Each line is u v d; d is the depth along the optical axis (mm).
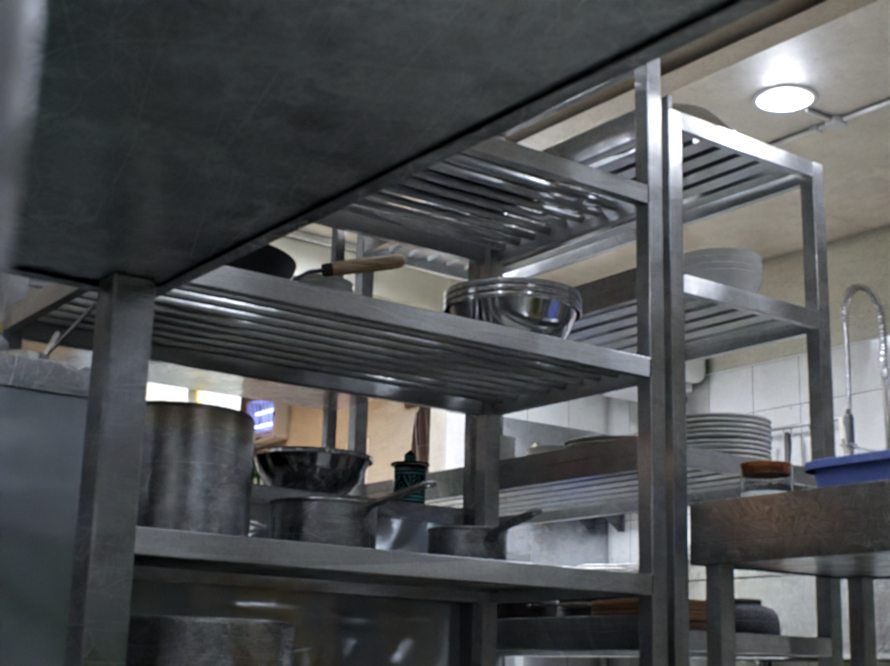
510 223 2959
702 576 4855
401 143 879
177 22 722
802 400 5531
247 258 2329
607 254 5804
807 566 2611
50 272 1188
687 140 3004
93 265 1164
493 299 2620
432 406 3004
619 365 2613
